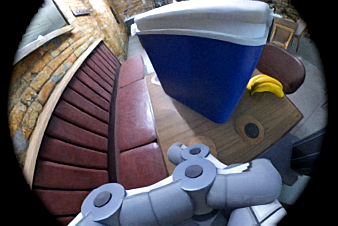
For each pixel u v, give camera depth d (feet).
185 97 1.329
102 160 1.945
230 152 1.012
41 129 0.942
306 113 2.415
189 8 0.459
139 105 3.095
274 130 0.949
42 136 0.925
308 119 2.260
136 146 2.376
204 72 0.757
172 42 0.738
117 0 11.086
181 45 0.702
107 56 4.297
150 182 1.787
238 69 0.532
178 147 0.236
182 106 1.550
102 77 3.364
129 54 9.903
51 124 1.204
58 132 1.286
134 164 2.093
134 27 7.513
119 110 3.220
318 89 2.527
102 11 6.125
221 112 0.998
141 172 1.951
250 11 0.277
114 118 3.273
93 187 1.383
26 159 0.648
